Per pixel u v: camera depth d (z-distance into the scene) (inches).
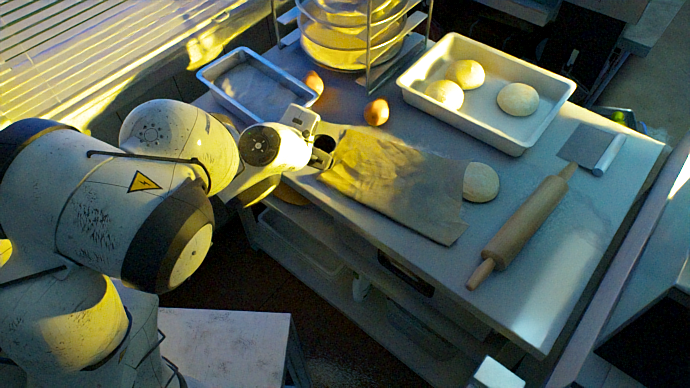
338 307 66.38
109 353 19.85
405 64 55.55
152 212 15.72
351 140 48.12
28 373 19.01
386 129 49.07
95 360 19.09
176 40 52.67
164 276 15.96
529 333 35.67
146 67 51.39
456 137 48.20
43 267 16.17
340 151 47.18
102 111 49.49
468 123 46.81
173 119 18.68
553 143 47.45
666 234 28.09
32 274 15.79
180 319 40.45
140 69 51.19
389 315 62.19
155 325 27.42
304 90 47.71
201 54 56.01
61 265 16.24
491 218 42.07
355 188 43.72
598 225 41.43
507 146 45.52
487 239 40.75
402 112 50.59
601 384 26.37
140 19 48.03
